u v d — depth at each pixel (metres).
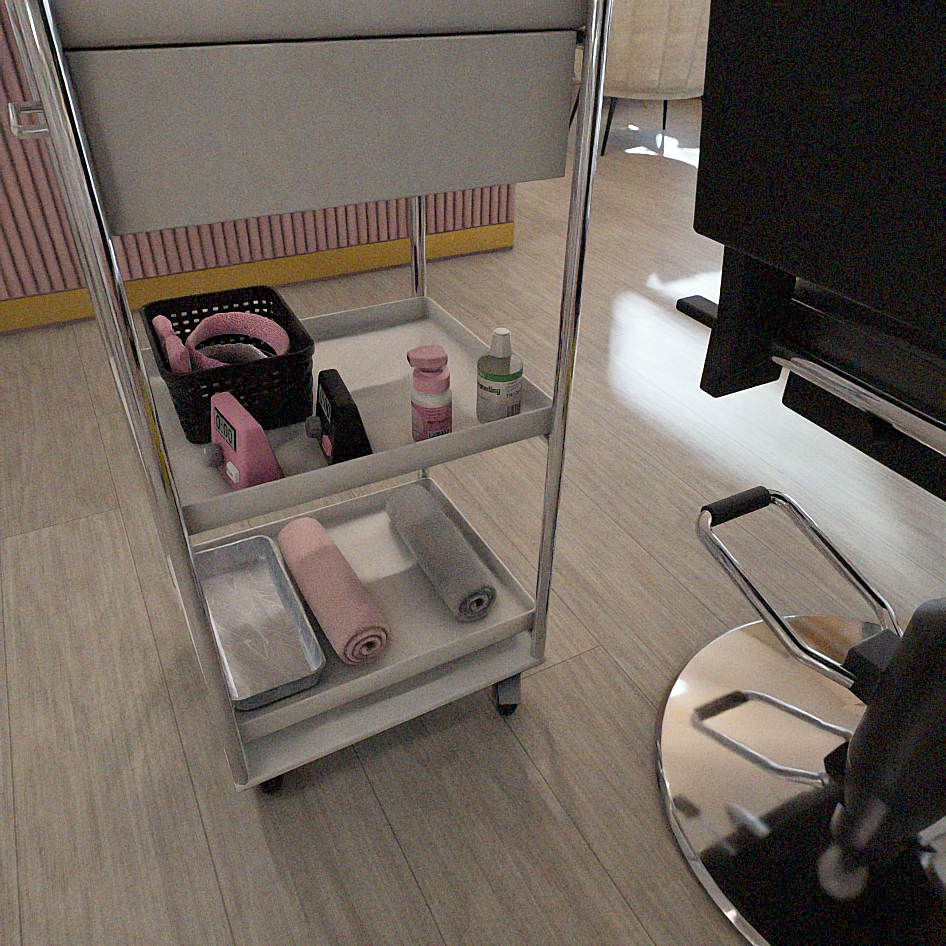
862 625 1.143
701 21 3.233
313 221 2.146
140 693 1.041
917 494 1.444
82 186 0.466
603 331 2.004
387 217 2.244
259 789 0.929
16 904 0.816
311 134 0.533
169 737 0.986
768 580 1.245
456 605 0.948
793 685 1.032
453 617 0.982
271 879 0.842
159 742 0.980
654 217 2.806
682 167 3.405
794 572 1.261
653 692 1.058
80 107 0.462
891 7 0.385
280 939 0.793
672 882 0.847
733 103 0.496
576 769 0.959
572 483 1.453
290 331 0.835
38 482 1.426
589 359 1.872
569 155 3.548
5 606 1.168
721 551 0.983
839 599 1.212
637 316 2.085
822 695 1.014
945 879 0.819
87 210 0.474
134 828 0.887
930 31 0.373
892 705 0.832
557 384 0.753
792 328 0.612
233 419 0.669
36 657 1.089
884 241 0.438
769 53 0.458
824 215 0.467
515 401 0.787
